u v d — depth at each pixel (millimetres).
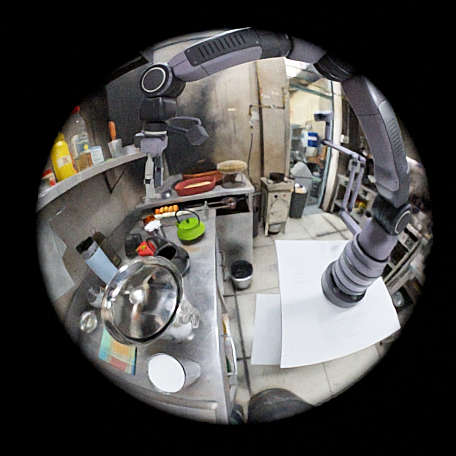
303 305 357
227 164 761
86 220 373
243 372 578
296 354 232
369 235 232
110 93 309
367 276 227
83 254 232
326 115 360
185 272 463
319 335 260
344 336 226
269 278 1275
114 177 576
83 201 352
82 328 154
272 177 1395
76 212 311
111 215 561
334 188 1892
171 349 234
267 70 763
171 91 113
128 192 732
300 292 399
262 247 1648
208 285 416
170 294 197
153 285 205
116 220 604
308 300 368
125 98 467
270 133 1256
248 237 1094
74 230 296
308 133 2443
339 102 1014
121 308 157
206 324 306
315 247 563
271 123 1183
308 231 1811
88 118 250
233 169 755
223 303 724
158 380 102
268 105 1049
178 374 122
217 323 310
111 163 299
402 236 608
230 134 1329
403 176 98
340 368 401
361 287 250
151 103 111
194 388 148
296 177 2096
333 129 1412
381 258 200
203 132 161
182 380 113
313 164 2839
